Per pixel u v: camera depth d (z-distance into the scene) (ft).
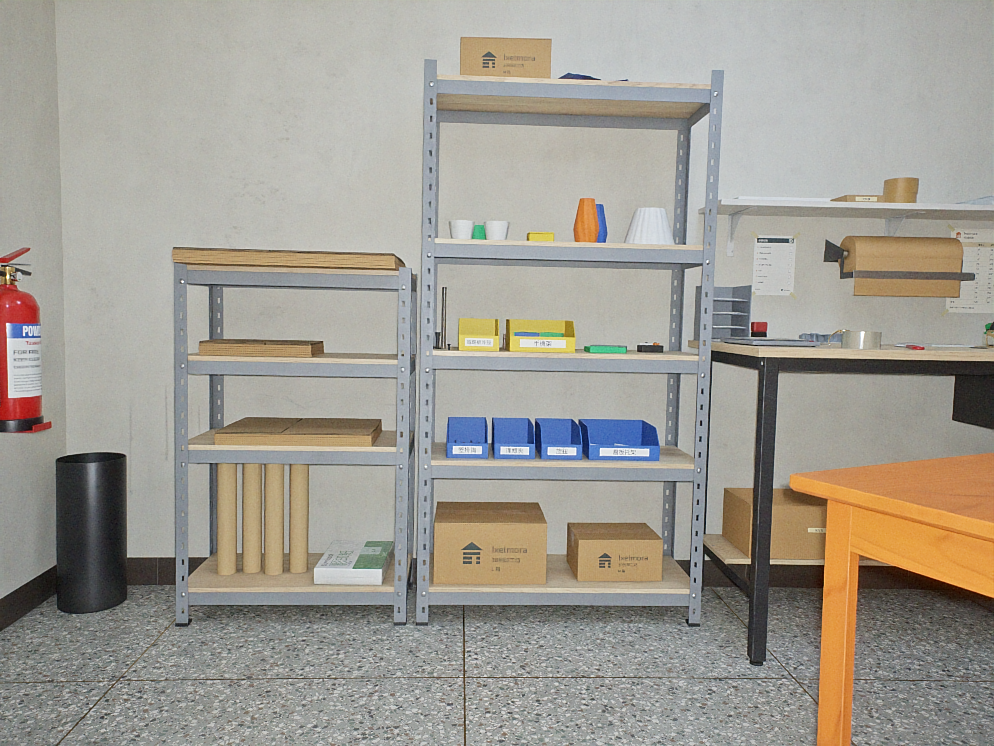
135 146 8.507
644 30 8.683
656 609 8.442
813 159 8.883
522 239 8.786
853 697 6.609
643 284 8.893
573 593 7.918
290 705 6.237
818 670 7.092
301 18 8.493
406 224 8.710
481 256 7.619
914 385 9.138
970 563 3.306
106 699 6.303
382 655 7.161
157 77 8.465
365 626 7.809
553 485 9.015
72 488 7.922
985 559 3.252
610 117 8.683
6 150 7.509
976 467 4.324
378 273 7.582
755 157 8.848
